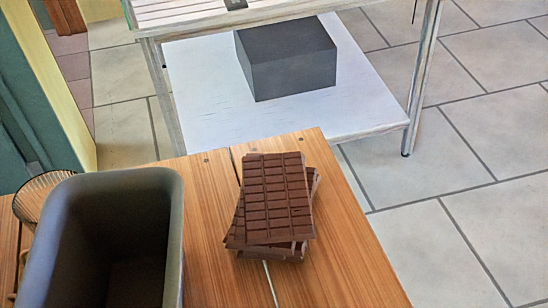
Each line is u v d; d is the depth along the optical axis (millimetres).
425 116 2361
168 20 1468
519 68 2561
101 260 592
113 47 2882
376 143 2259
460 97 2438
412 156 2194
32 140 1799
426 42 1759
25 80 1642
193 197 692
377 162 2181
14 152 1775
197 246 637
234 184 704
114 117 2473
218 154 745
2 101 1675
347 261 611
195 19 1469
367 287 586
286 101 2139
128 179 542
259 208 605
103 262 597
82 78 2698
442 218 1966
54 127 1798
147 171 542
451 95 2451
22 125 1745
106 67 2755
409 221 1964
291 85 2124
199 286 599
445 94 2459
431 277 1798
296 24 2177
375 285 588
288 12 1536
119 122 2446
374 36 2824
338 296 581
